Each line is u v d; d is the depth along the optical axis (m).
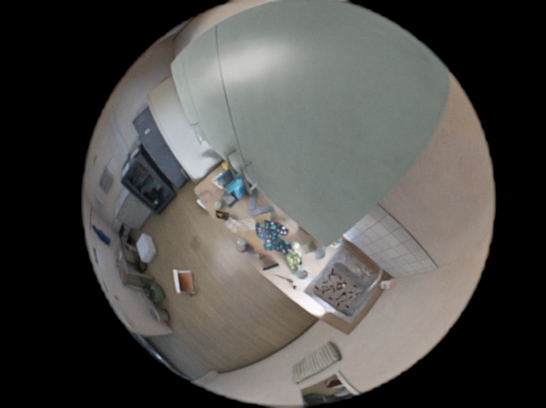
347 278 1.090
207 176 1.358
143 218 1.891
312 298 0.881
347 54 0.080
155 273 1.553
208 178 1.346
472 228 0.150
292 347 1.079
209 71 0.233
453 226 0.279
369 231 0.788
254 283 1.699
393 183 0.159
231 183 1.049
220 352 1.040
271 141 0.303
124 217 1.366
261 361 0.994
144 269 1.409
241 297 1.594
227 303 1.532
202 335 1.170
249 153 0.429
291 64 0.131
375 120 0.124
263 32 0.091
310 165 0.269
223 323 1.364
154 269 1.585
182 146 0.961
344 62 0.091
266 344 1.243
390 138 0.124
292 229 1.123
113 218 1.175
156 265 1.631
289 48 0.108
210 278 1.683
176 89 0.561
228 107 0.318
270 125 0.264
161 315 1.005
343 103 0.137
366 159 0.171
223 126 0.427
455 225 0.266
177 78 0.403
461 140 0.122
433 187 0.325
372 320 0.652
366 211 0.237
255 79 0.189
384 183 0.172
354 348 0.484
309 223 0.470
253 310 1.514
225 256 1.850
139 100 0.773
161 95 0.487
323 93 0.143
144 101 0.901
